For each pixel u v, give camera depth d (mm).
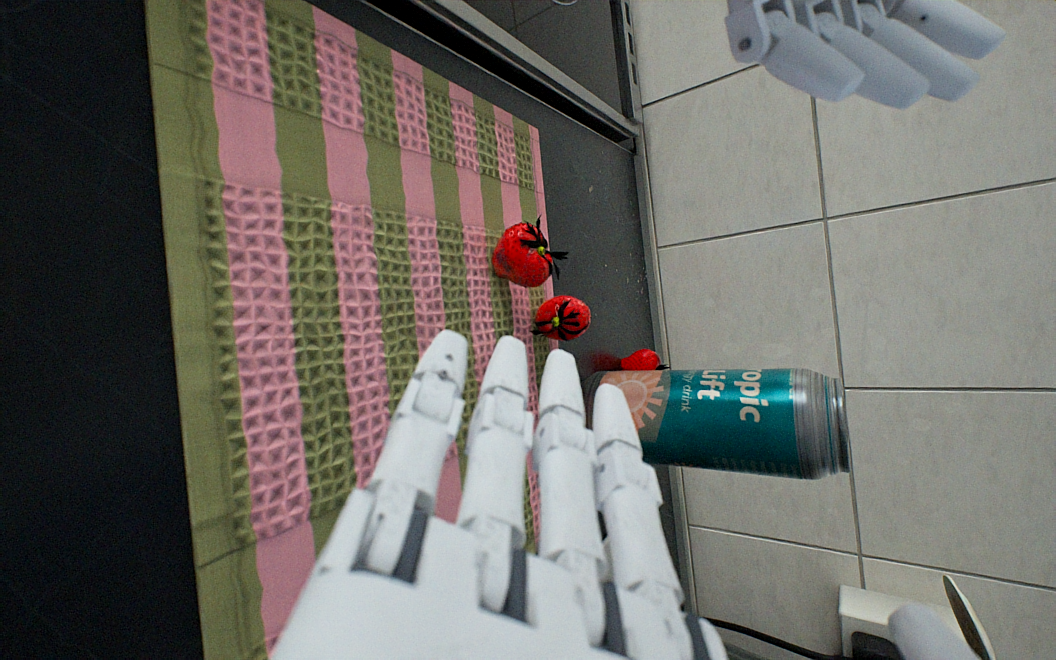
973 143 351
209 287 148
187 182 146
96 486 125
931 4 146
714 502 487
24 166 119
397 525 77
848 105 393
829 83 126
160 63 143
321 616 59
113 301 131
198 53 152
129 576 129
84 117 129
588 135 406
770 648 467
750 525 468
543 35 323
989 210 350
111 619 125
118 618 126
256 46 168
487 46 278
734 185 449
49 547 117
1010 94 338
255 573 152
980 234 353
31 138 120
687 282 483
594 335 382
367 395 194
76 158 127
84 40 131
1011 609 362
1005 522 359
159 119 141
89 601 122
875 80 133
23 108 119
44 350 119
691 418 282
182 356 141
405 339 213
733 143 446
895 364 390
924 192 370
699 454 283
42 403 118
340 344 185
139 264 136
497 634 66
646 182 498
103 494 126
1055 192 330
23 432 115
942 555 383
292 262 172
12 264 115
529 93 346
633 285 465
